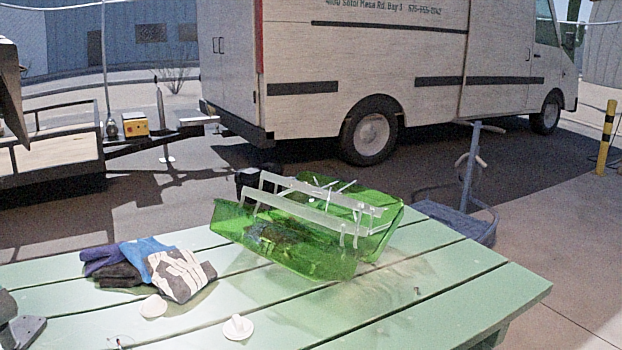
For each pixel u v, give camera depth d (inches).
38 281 32.55
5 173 96.33
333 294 33.46
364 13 128.03
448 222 91.58
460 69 159.81
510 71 174.74
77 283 33.31
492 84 170.18
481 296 33.31
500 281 35.40
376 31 132.82
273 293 33.44
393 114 150.65
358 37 130.05
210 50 157.45
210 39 155.06
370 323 30.69
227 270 36.61
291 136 129.93
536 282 34.95
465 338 28.37
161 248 36.85
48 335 26.00
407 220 47.44
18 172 96.67
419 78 149.37
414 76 148.36
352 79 134.56
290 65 121.12
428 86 153.82
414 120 156.25
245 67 126.08
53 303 29.89
